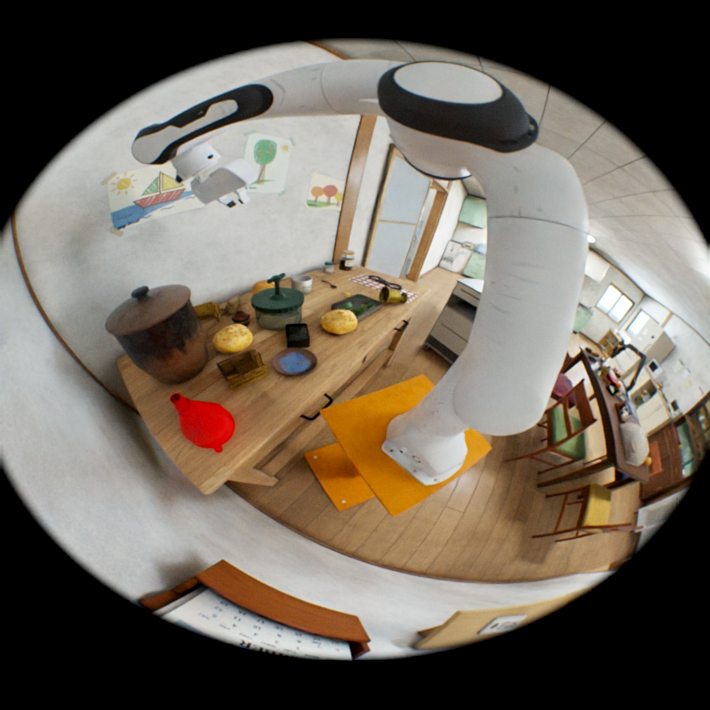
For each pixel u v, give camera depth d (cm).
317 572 28.0
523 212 9.9
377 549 63.4
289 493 87.1
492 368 15.6
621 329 266.1
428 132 6.4
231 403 45.7
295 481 93.6
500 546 54.6
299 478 95.5
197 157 16.2
